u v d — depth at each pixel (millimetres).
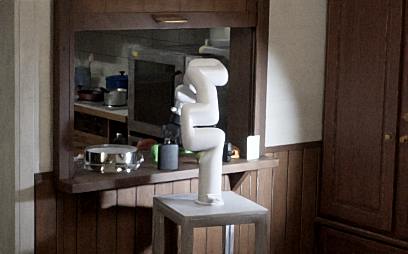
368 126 5106
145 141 5538
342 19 5191
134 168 4602
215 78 4637
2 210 4474
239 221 4438
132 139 6523
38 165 4450
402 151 4954
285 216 5364
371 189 5122
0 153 4450
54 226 4530
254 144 5059
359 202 5188
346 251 5289
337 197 5300
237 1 4967
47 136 4459
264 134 5144
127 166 4591
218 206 4513
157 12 4687
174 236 4940
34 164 4438
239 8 4979
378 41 5017
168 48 6396
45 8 4374
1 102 4410
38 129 4428
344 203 5274
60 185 4459
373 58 5049
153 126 6316
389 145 5012
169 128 5064
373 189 5112
